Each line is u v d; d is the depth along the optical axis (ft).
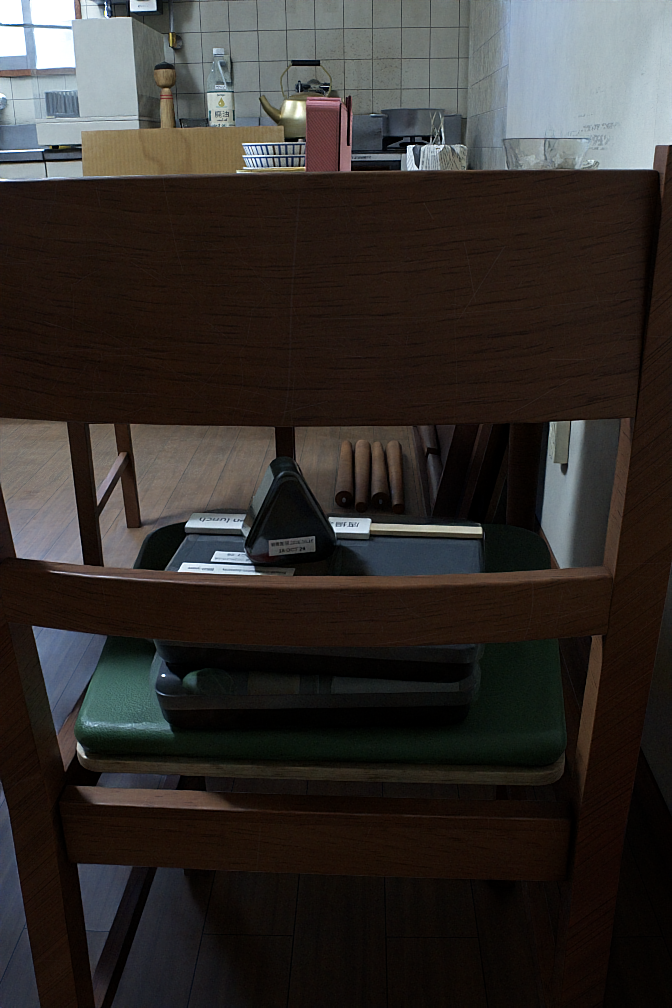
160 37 9.784
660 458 1.450
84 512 5.367
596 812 1.796
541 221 1.295
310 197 1.277
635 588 1.560
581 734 1.805
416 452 7.761
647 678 1.643
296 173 1.270
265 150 3.980
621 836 1.818
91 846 1.958
